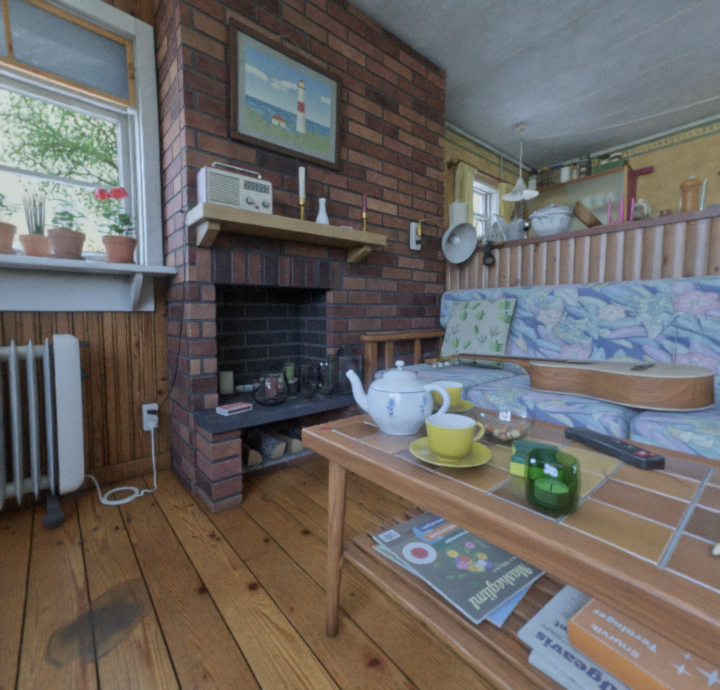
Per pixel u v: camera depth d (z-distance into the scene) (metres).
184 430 1.471
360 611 0.860
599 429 1.049
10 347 1.164
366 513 1.280
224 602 0.889
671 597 0.327
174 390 1.566
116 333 1.510
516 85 2.408
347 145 1.797
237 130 1.422
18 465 1.169
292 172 1.609
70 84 1.396
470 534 0.826
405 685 0.696
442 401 0.891
